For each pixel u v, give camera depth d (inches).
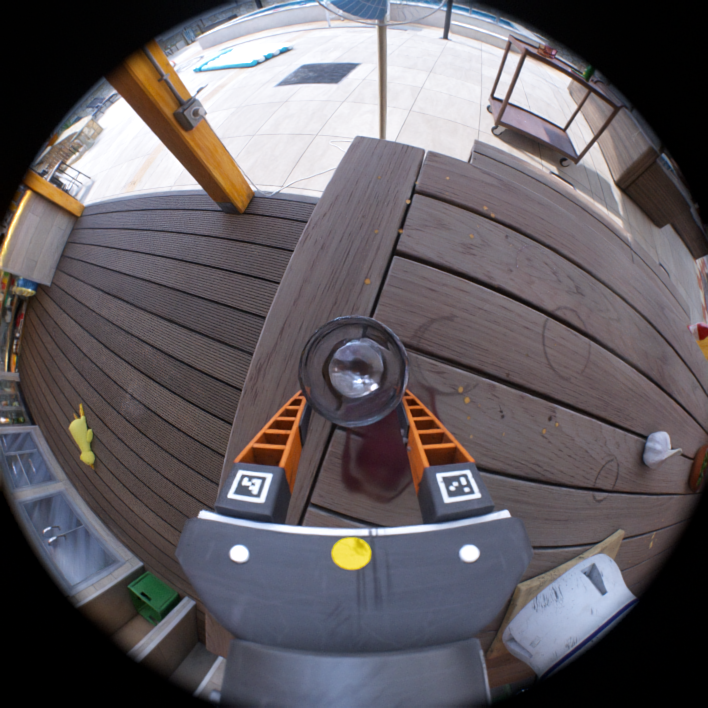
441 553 2.08
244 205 41.17
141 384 40.93
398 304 8.63
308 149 42.89
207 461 38.51
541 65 45.76
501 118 34.04
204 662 25.52
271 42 57.22
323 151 42.52
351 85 45.23
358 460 8.22
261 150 43.99
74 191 58.14
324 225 9.08
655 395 7.14
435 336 8.45
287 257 40.55
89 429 40.47
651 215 32.57
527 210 8.57
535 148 39.63
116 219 47.29
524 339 8.19
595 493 7.19
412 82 44.22
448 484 3.08
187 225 43.48
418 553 2.11
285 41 55.74
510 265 8.46
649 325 7.53
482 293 8.45
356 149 9.39
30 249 32.54
